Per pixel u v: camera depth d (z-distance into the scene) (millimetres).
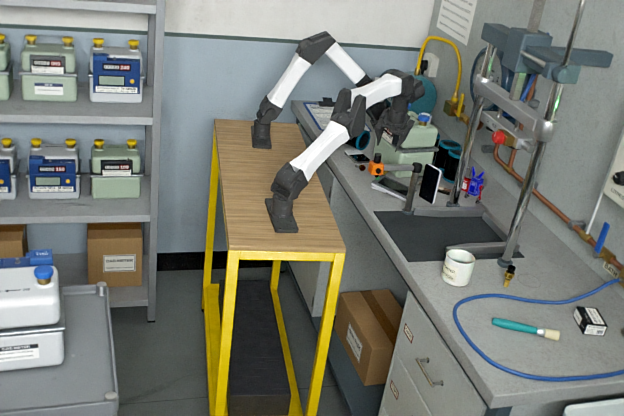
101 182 2790
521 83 1967
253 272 3482
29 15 2669
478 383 1600
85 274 3070
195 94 3007
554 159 2273
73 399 1481
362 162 2579
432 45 3093
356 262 2887
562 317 1849
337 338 2860
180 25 2845
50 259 1589
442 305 1825
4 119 2434
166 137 3068
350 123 2082
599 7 2046
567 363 1674
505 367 1613
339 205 2727
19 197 2760
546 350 1709
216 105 3057
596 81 2068
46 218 2660
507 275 1923
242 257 1931
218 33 2903
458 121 2736
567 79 1719
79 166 2814
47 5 2289
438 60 3033
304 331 3116
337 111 2113
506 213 2372
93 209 2753
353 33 3061
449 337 1732
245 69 3012
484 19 2670
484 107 2488
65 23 2720
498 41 2011
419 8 3085
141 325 3001
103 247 2908
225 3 2850
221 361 2097
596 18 2060
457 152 2521
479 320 1786
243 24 2912
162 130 3047
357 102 2063
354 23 3040
